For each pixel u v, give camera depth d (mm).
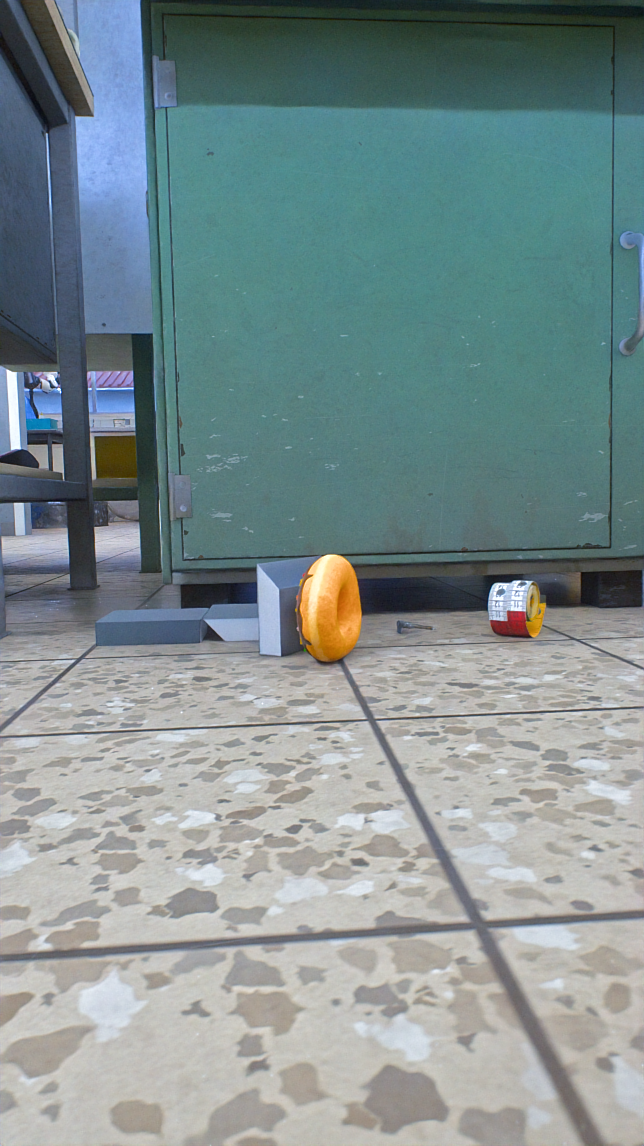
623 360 936
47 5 1050
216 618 808
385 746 456
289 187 887
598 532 950
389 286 905
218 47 869
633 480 949
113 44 1503
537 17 896
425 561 935
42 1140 178
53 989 233
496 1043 206
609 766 413
